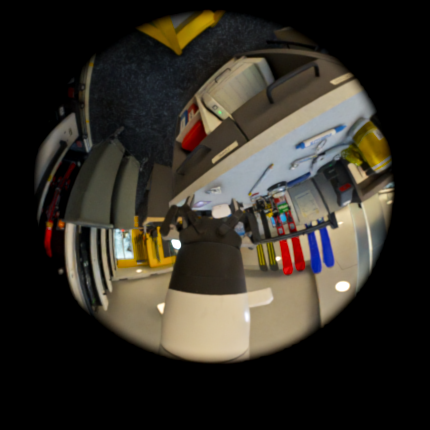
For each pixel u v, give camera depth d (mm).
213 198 294
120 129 521
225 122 202
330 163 203
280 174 222
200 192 225
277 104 112
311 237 568
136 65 195
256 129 141
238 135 168
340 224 1458
